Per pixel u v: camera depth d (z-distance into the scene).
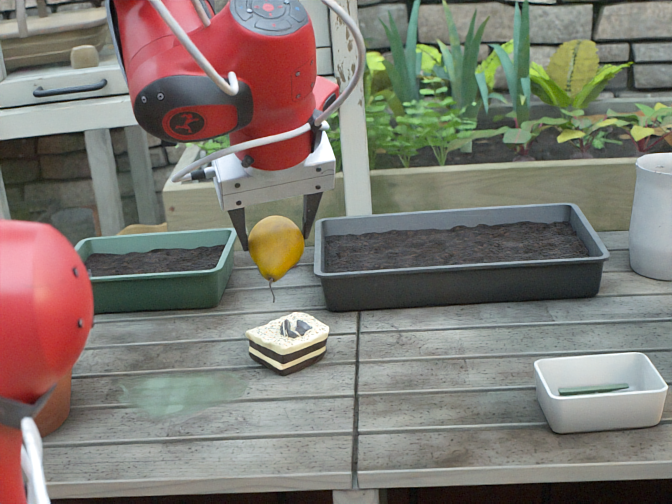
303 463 1.065
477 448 1.047
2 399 0.639
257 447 1.104
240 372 1.259
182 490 1.077
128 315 1.455
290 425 1.134
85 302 0.642
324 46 1.496
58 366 0.641
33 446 0.637
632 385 1.098
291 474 1.051
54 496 1.102
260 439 1.117
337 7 0.824
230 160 1.109
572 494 1.777
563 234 1.435
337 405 1.159
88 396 1.255
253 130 1.021
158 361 1.314
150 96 0.956
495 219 1.491
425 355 1.238
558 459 1.011
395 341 1.280
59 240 0.636
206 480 1.066
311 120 1.018
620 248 1.460
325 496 1.850
